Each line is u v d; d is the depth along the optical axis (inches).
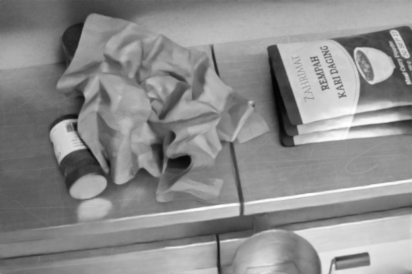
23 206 38.31
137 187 38.79
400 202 59.62
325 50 40.24
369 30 44.56
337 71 39.30
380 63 39.60
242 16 43.22
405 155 39.44
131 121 37.27
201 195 37.78
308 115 38.21
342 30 44.60
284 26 44.18
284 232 49.71
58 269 58.90
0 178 39.31
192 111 37.84
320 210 58.92
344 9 43.74
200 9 42.45
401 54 40.15
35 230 37.60
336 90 38.67
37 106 41.97
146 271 60.64
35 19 41.42
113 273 60.28
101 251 58.49
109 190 38.73
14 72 43.45
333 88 38.74
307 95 38.76
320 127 38.89
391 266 60.98
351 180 38.67
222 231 59.33
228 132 39.86
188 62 39.48
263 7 42.91
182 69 39.64
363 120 39.01
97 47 38.83
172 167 39.28
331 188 38.43
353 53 39.99
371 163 39.22
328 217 59.81
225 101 41.16
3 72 43.48
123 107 37.31
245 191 38.49
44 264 58.14
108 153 38.24
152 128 39.36
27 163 39.81
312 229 59.13
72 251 58.88
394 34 41.14
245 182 38.79
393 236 61.61
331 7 43.51
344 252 61.88
